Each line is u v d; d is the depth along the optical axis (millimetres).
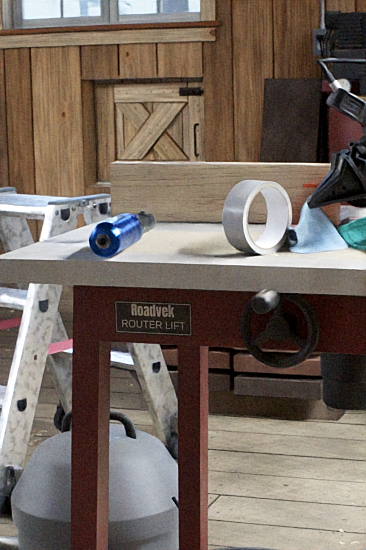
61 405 4212
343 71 5483
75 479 1910
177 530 2558
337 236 1793
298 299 1713
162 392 3888
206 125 6142
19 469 3458
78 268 1756
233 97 6080
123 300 1819
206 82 6093
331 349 1748
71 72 6275
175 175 2061
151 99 6302
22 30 6255
